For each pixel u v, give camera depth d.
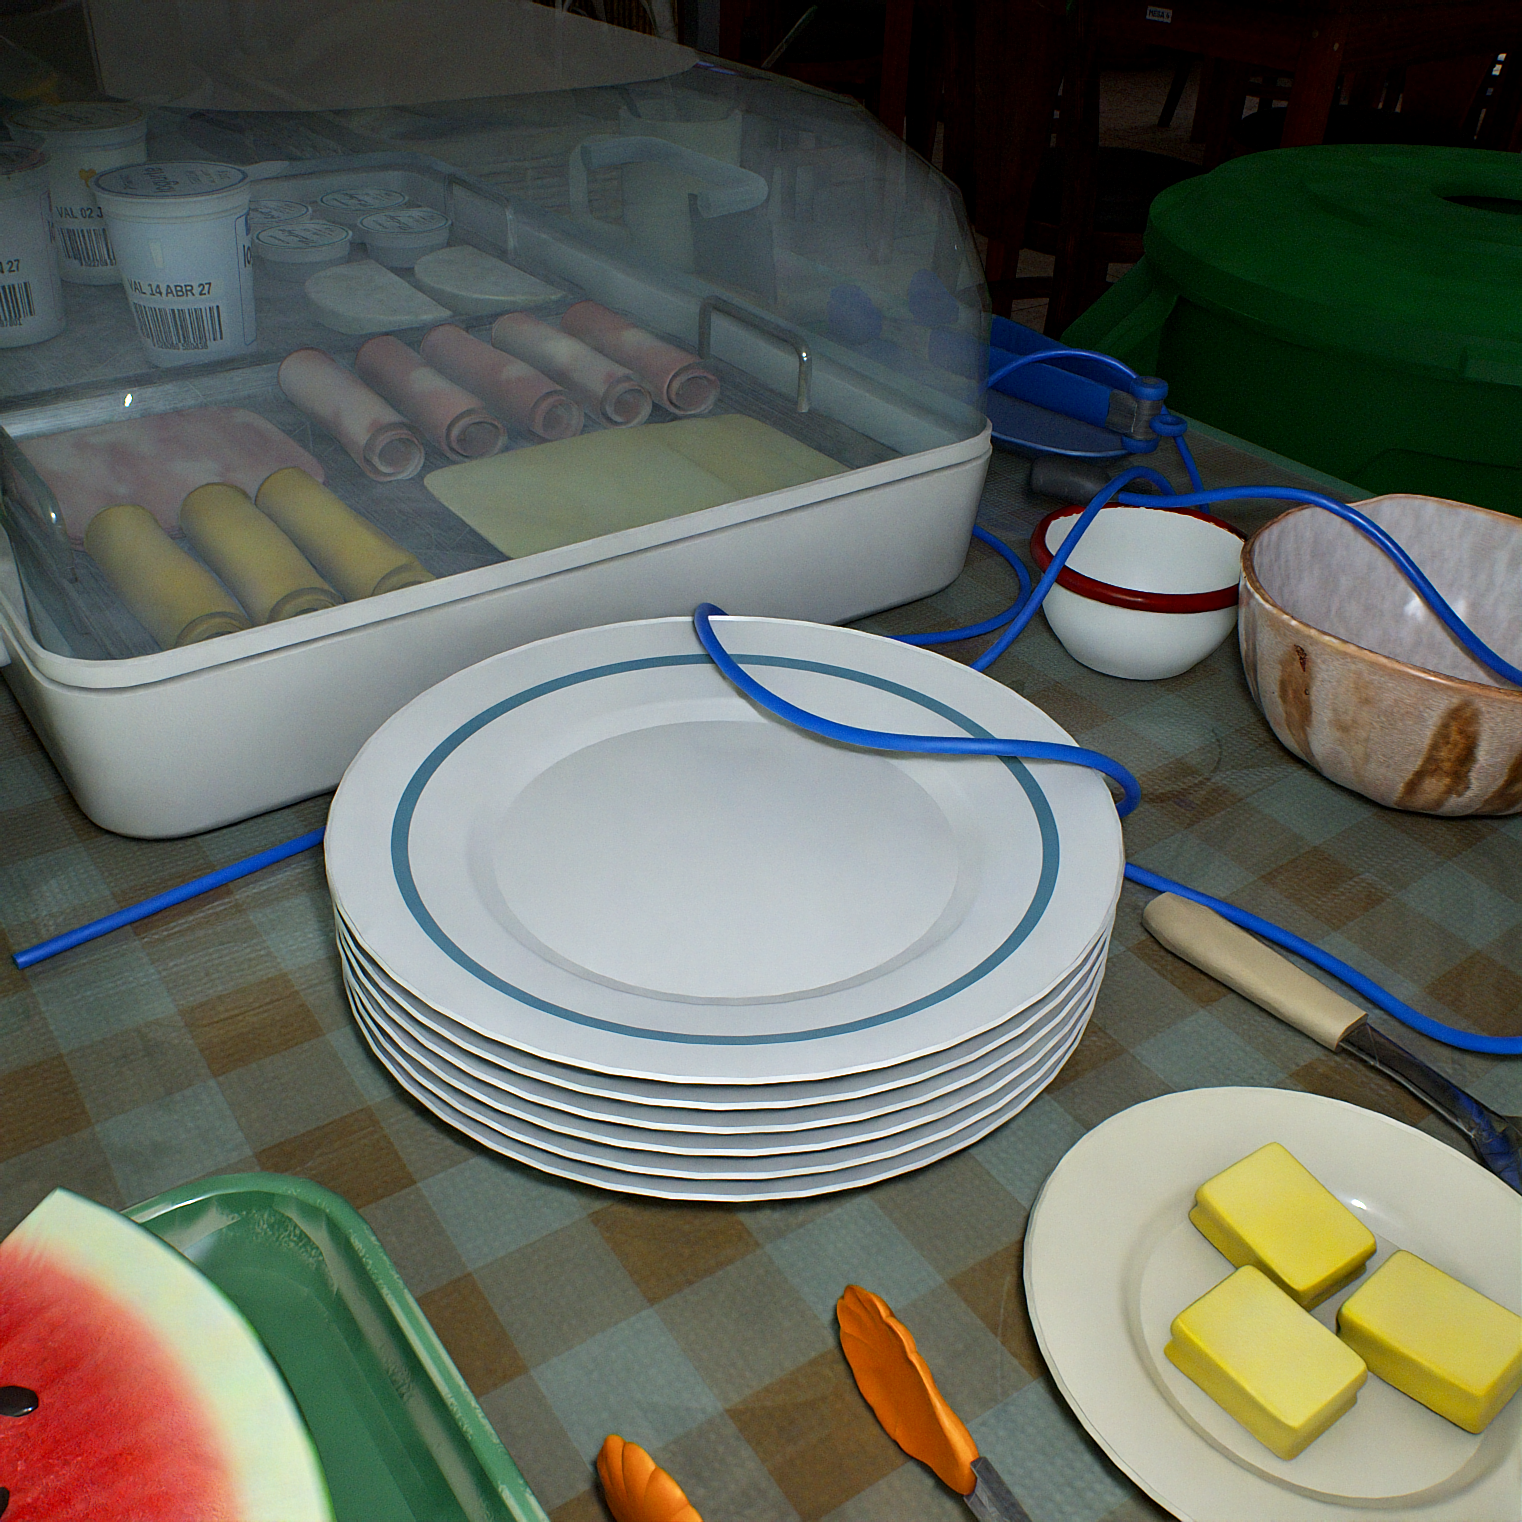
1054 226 2.321
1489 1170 0.342
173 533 0.506
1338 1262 0.301
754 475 0.552
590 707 0.418
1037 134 2.257
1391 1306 0.293
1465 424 1.117
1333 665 0.420
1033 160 2.282
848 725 0.418
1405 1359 0.285
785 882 0.362
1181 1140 0.334
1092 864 0.353
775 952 0.340
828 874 0.365
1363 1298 0.295
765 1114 0.303
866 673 0.430
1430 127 2.807
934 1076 0.313
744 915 0.351
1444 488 1.162
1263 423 1.214
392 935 0.326
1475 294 1.093
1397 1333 0.287
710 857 0.369
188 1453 0.229
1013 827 0.374
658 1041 0.303
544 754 0.403
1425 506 0.499
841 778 0.400
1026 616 0.498
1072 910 0.339
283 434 0.574
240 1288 0.303
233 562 0.458
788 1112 0.304
